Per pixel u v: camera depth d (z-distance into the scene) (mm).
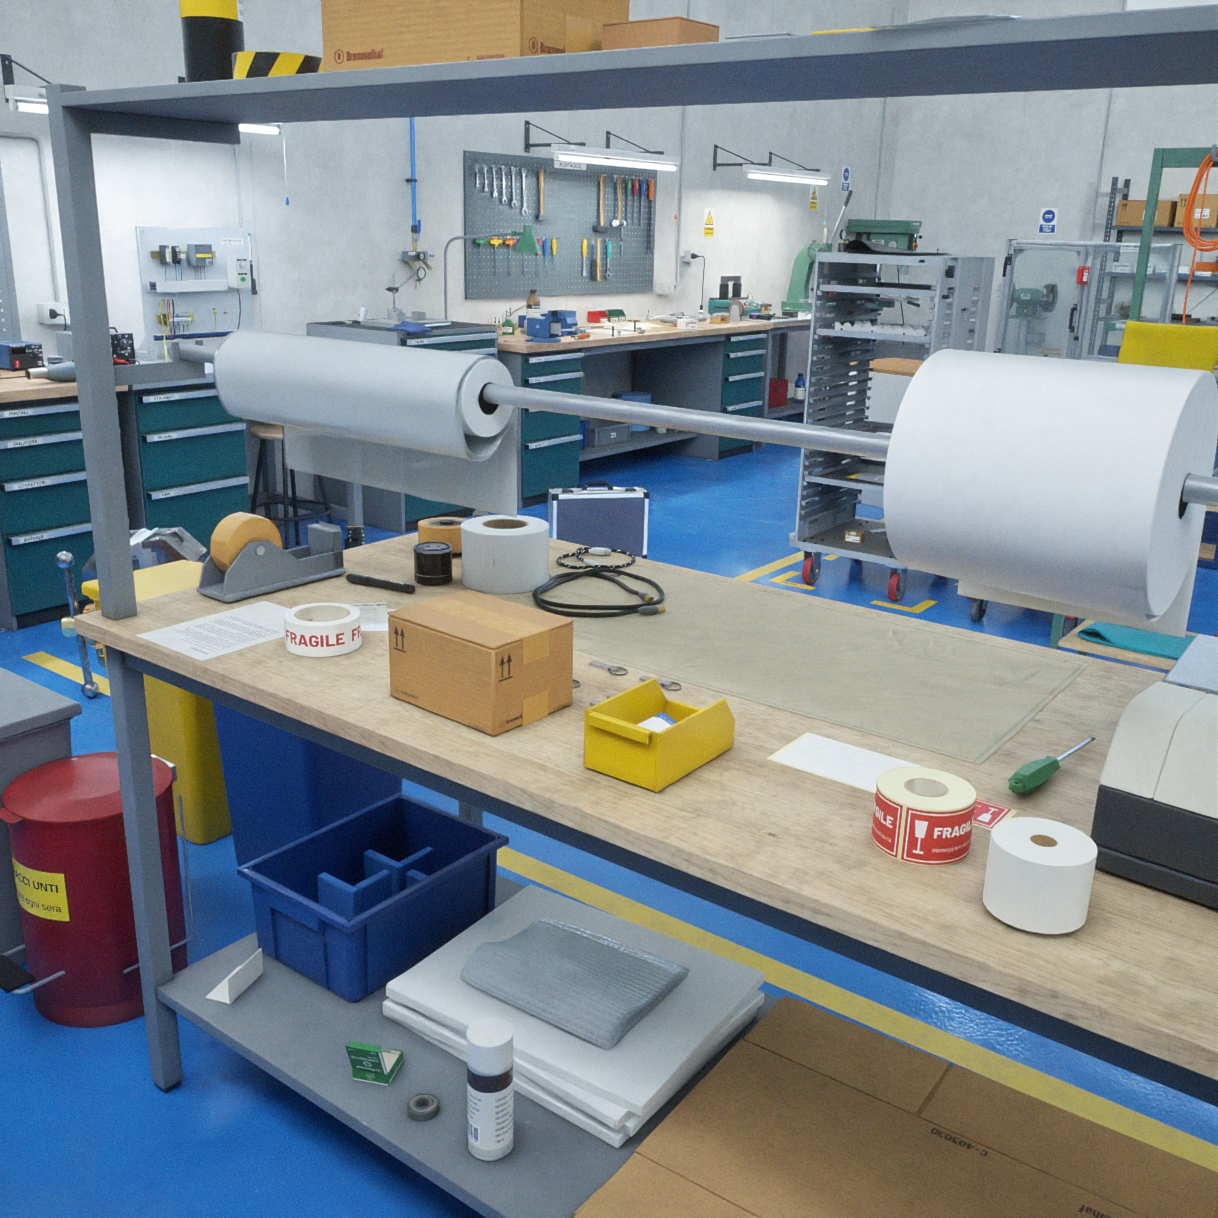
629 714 1468
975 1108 1814
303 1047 1956
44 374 4434
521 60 1180
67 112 1670
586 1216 1597
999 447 1061
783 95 1288
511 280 7320
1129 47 903
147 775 1994
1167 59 957
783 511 6796
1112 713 1629
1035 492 1044
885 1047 1945
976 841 1274
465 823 2343
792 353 10318
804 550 5350
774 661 1788
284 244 5981
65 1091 2165
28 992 2437
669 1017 1927
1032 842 1117
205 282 5302
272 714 1702
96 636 1875
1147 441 995
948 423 1091
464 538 2089
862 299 5401
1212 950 1089
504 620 1561
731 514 6691
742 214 9251
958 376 1112
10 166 4859
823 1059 1913
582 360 8050
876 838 1255
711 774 1414
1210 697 1236
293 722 1675
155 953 2081
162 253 5149
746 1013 1990
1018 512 1058
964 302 4965
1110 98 9912
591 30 1345
